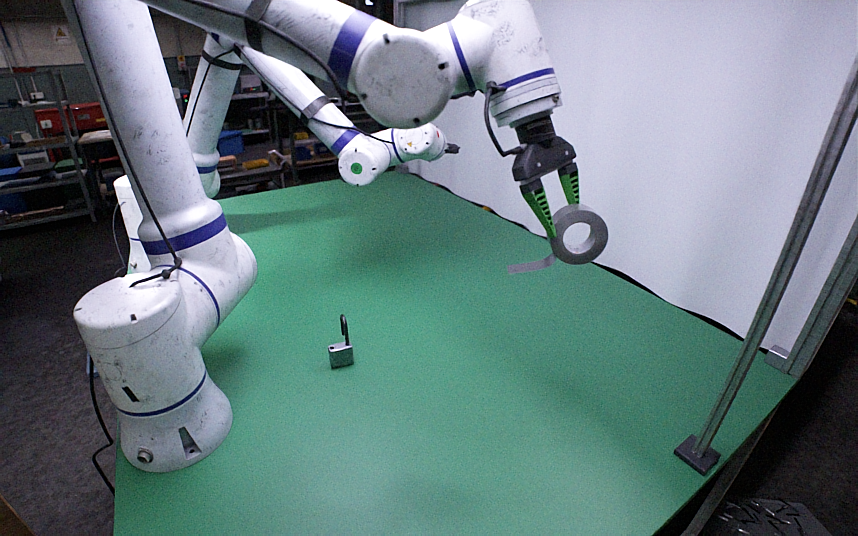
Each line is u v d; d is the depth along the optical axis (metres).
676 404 0.785
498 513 0.595
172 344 0.592
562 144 0.592
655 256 1.152
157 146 0.634
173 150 0.656
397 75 0.408
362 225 1.575
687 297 1.079
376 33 0.424
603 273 1.270
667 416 0.758
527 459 0.683
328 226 1.563
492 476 0.654
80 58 5.461
